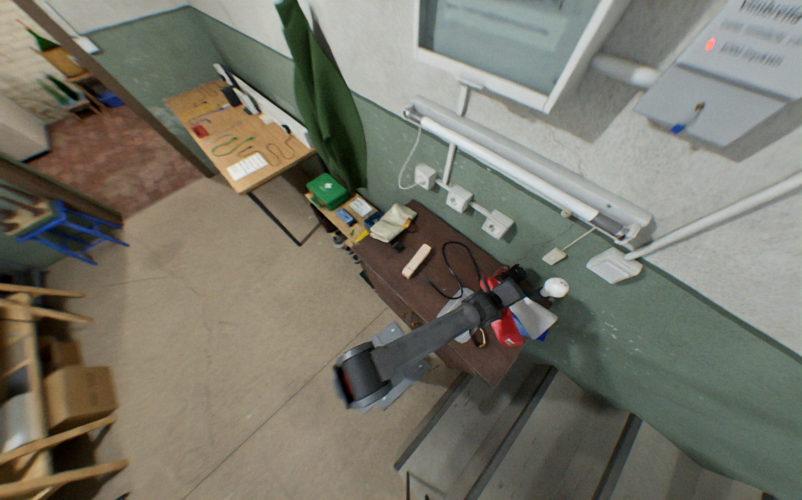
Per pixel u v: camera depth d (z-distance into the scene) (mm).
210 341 1481
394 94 648
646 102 270
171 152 2507
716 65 211
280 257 1794
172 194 2166
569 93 327
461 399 1156
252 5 873
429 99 571
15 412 997
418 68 531
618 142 351
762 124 240
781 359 369
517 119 446
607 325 637
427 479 1001
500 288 469
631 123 325
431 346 359
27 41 2419
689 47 216
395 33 510
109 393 1301
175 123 1805
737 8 183
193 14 1495
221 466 1159
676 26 240
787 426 432
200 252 1829
